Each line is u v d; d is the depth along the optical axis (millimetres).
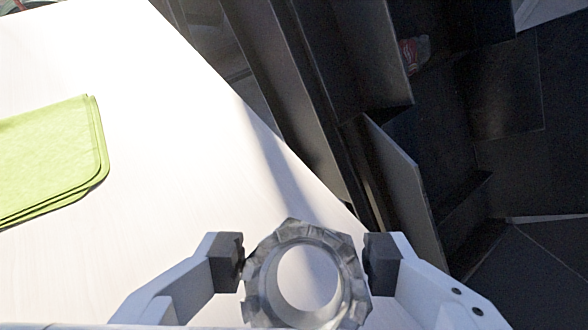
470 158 831
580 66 632
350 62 543
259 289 94
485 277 757
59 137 273
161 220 215
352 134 615
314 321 95
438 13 692
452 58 660
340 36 525
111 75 350
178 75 345
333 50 521
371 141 616
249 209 218
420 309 79
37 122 289
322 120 548
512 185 828
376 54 480
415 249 563
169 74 347
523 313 700
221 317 170
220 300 176
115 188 236
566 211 796
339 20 514
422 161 726
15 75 358
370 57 496
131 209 222
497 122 748
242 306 83
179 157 256
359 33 489
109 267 192
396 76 468
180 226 211
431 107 720
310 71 523
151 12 473
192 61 365
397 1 623
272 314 91
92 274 190
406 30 646
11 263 197
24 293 183
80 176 240
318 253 194
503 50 625
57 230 212
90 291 182
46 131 279
